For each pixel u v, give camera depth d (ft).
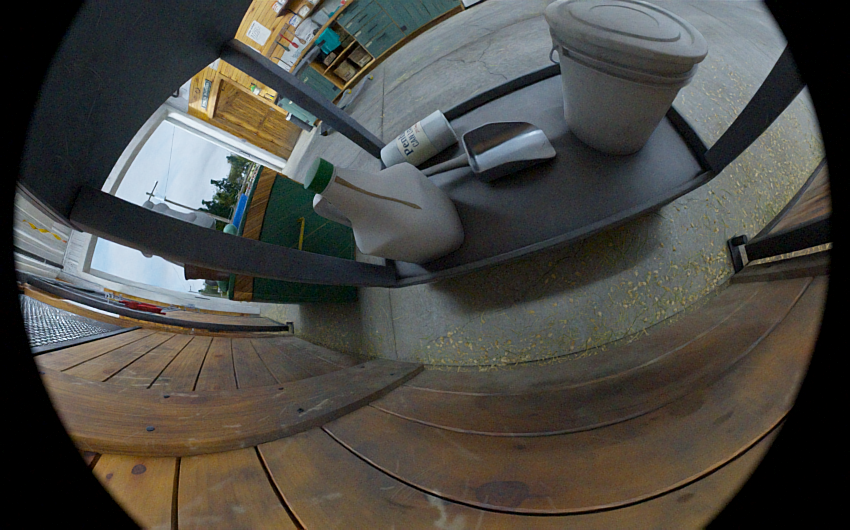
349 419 0.758
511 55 2.116
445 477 0.314
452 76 2.772
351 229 2.805
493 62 2.299
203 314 3.118
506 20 2.444
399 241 0.849
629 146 0.599
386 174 0.841
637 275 0.846
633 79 0.276
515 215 1.067
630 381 0.397
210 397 0.402
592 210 0.788
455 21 3.748
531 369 1.122
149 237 0.178
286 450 0.344
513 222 1.064
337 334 2.652
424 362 1.715
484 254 1.122
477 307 1.616
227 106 6.456
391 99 3.785
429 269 1.318
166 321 1.126
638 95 0.316
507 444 0.435
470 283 1.723
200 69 0.324
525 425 0.523
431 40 3.997
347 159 4.043
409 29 4.464
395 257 1.053
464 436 0.569
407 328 1.970
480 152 1.309
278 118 10.370
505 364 1.287
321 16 3.894
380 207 0.772
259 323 3.653
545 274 1.350
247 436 0.290
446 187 1.421
